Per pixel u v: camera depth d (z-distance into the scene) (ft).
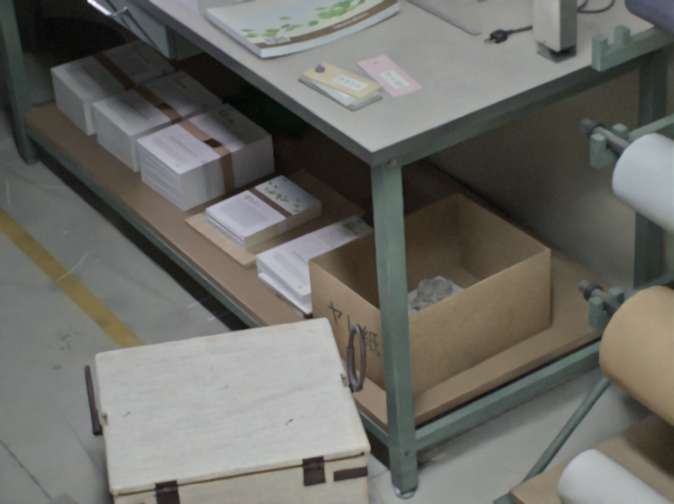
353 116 11.014
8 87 15.952
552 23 11.244
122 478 10.761
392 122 10.926
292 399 11.272
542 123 13.562
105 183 14.950
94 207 15.656
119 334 14.118
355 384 11.249
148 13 12.908
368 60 11.556
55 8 18.871
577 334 12.870
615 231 13.285
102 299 14.522
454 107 11.025
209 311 14.294
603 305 11.650
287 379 11.436
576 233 13.714
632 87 12.504
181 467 10.808
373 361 12.446
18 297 14.620
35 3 17.434
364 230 13.770
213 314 14.258
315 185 14.642
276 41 11.686
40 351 14.005
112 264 14.921
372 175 11.030
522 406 13.090
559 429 12.855
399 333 11.597
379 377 12.463
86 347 14.009
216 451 10.908
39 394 13.566
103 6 13.538
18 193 15.924
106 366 11.668
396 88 11.235
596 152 11.007
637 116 12.575
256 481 10.860
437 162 15.030
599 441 12.722
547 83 11.217
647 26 11.719
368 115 11.013
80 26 18.307
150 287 14.616
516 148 13.975
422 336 12.199
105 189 14.973
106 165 15.184
